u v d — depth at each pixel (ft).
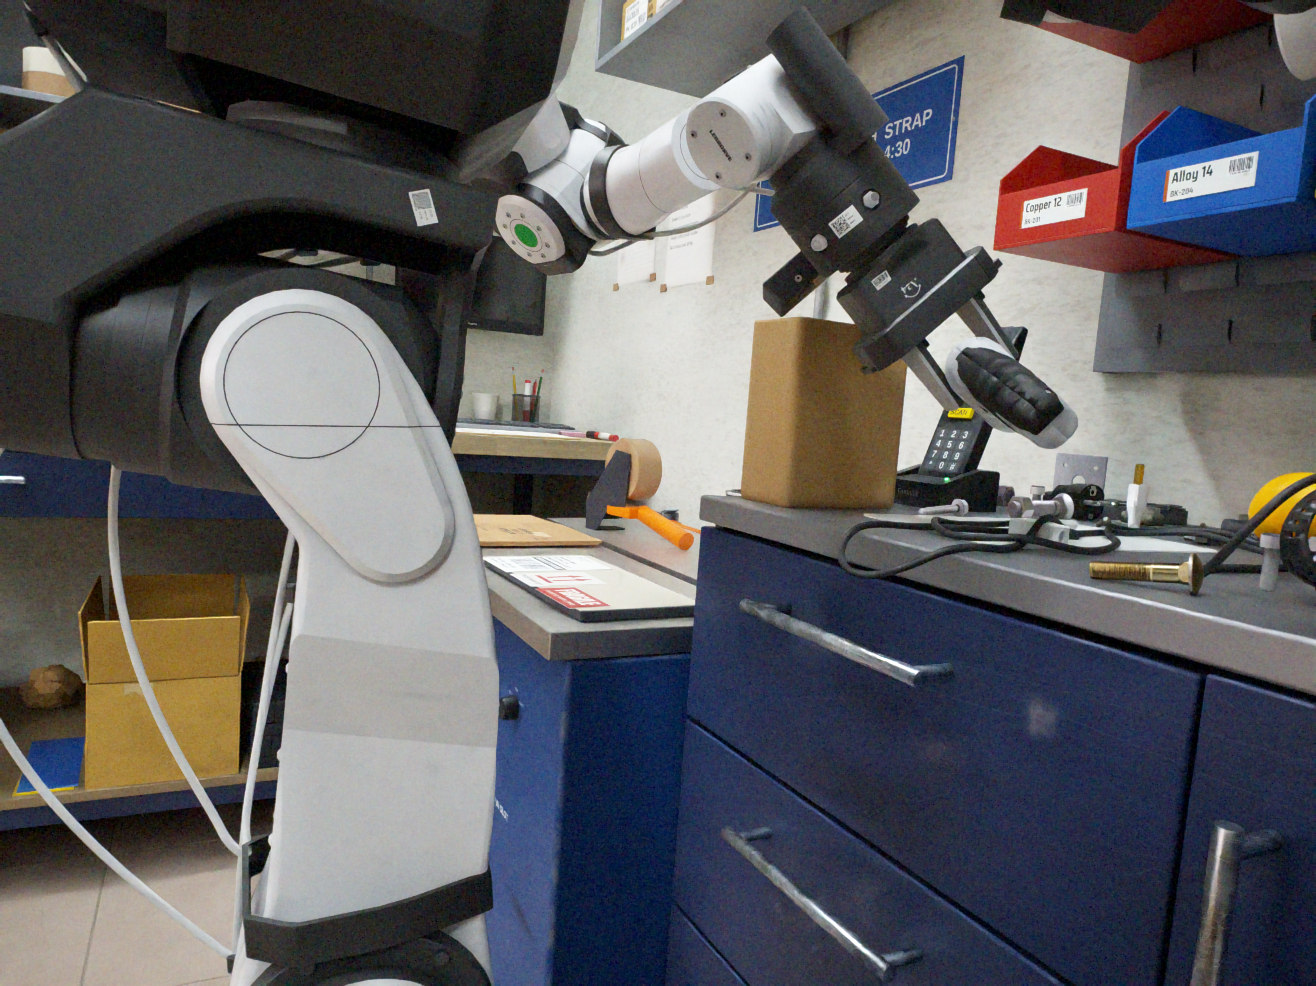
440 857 1.572
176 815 6.577
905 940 2.005
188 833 6.330
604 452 6.588
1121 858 1.541
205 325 1.338
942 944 1.906
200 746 5.728
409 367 1.440
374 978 1.473
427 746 1.541
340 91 1.292
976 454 2.996
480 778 1.578
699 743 2.847
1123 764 1.541
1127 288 3.278
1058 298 3.638
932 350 4.265
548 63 1.406
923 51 4.356
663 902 3.273
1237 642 1.369
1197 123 2.672
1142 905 1.505
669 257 6.708
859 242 2.076
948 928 1.892
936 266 2.143
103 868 5.806
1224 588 1.693
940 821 1.918
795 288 2.454
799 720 2.375
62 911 5.315
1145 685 1.507
